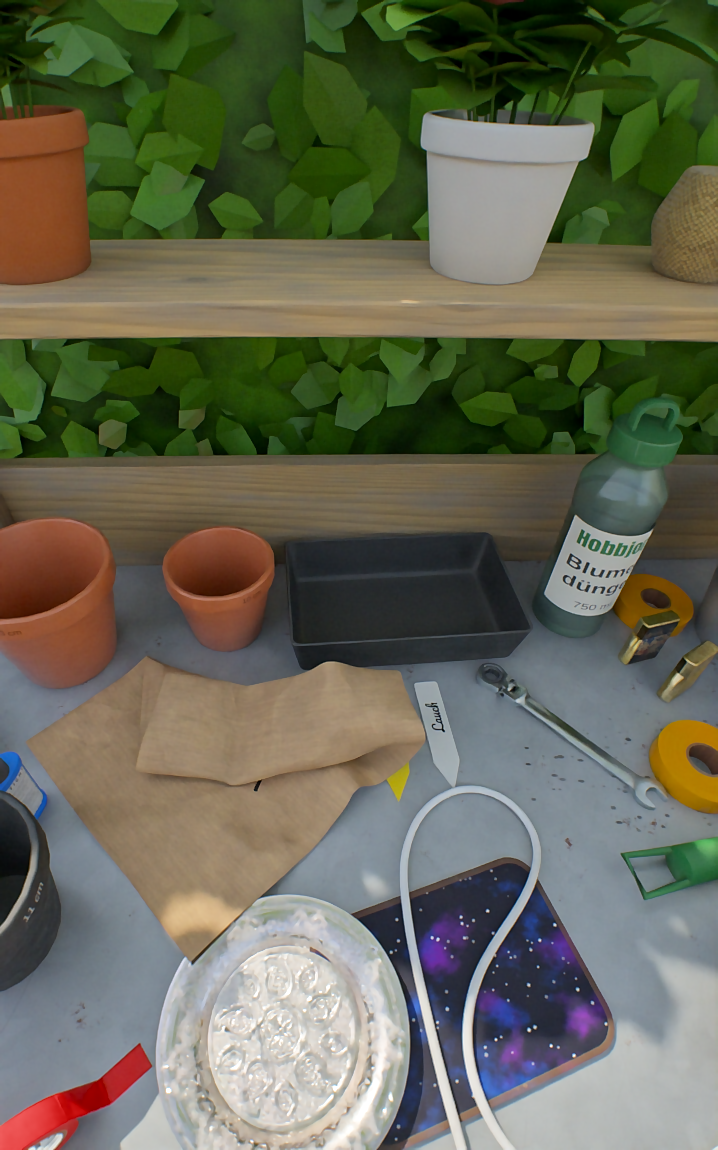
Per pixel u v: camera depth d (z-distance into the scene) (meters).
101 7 0.446
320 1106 0.315
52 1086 0.321
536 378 0.656
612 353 0.655
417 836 0.430
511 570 0.643
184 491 0.572
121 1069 0.328
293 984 0.358
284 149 0.519
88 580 0.547
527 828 0.431
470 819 0.440
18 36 0.287
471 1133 0.310
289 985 0.358
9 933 0.296
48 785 0.454
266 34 0.464
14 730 0.489
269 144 0.509
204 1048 0.335
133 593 0.609
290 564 0.593
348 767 0.451
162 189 0.516
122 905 0.392
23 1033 0.339
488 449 0.727
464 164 0.319
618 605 0.592
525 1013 0.348
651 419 0.458
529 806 0.448
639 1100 0.319
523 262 0.357
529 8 0.285
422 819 0.436
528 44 0.269
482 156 0.308
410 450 0.750
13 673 0.531
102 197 0.520
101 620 0.492
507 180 0.316
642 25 0.273
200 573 0.565
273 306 0.337
